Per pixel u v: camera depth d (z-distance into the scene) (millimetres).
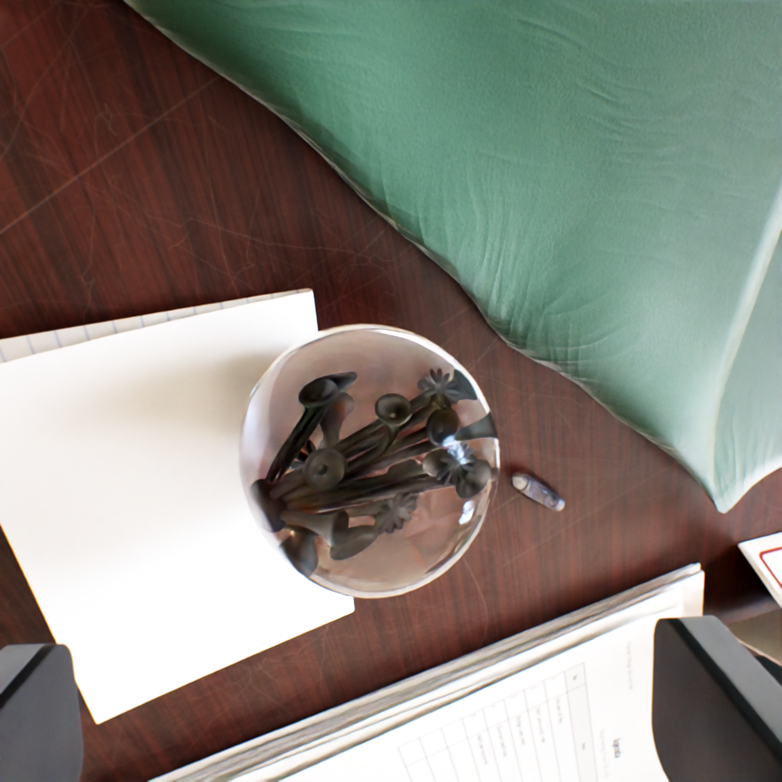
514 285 220
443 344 235
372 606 285
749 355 281
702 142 225
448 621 304
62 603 213
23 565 201
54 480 195
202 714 284
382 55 176
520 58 194
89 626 221
